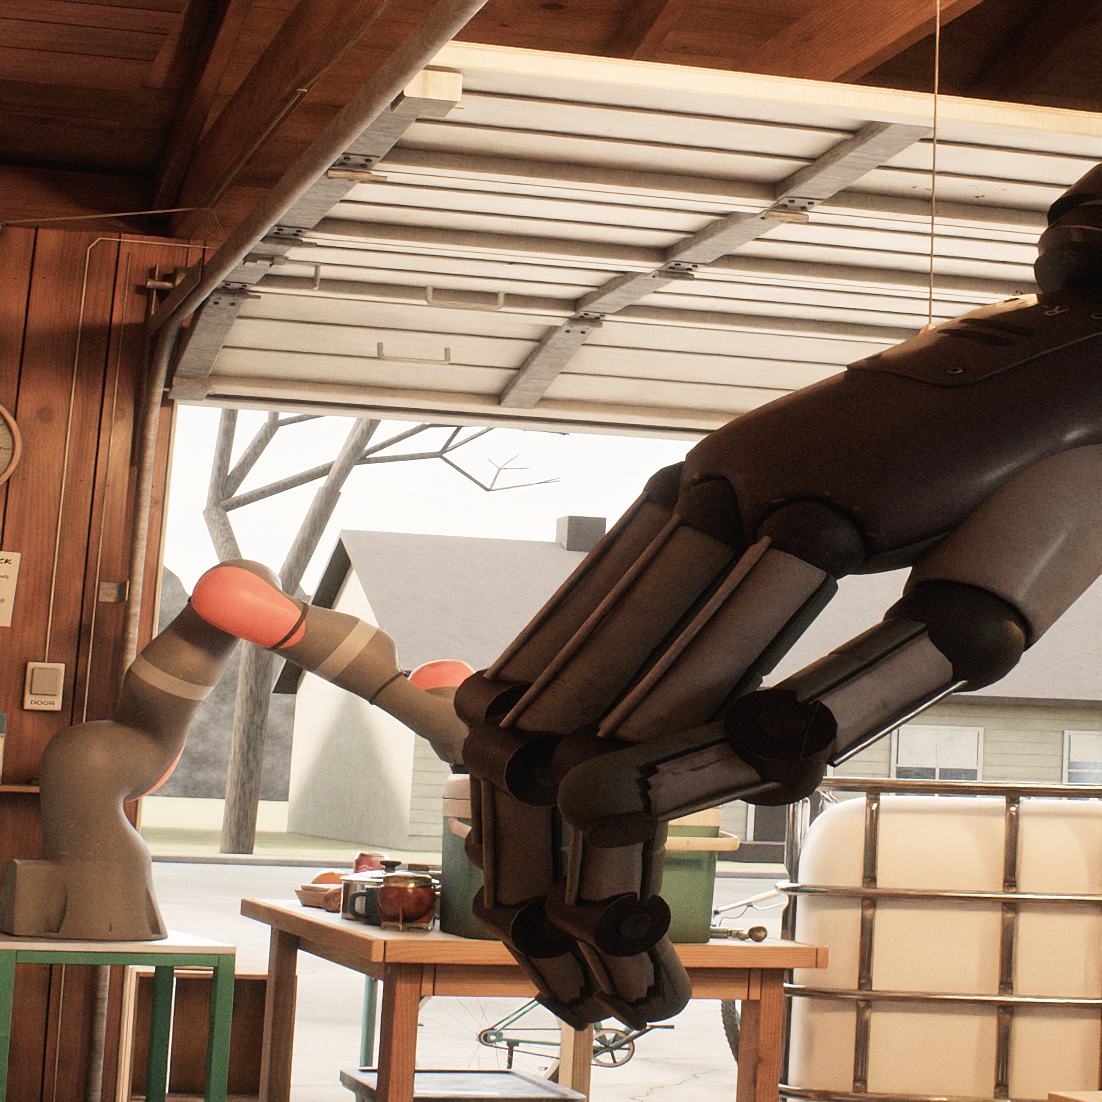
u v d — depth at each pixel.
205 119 5.185
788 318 5.147
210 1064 4.056
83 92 5.301
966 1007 4.193
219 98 5.348
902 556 0.424
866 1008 4.205
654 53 5.019
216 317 5.016
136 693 4.195
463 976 3.937
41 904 4.122
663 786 0.387
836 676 0.402
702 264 4.509
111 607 5.293
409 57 3.187
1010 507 0.424
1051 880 4.222
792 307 5.000
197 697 4.209
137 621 5.207
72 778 4.151
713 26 5.162
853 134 3.734
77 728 4.218
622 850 0.413
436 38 3.076
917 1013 4.204
